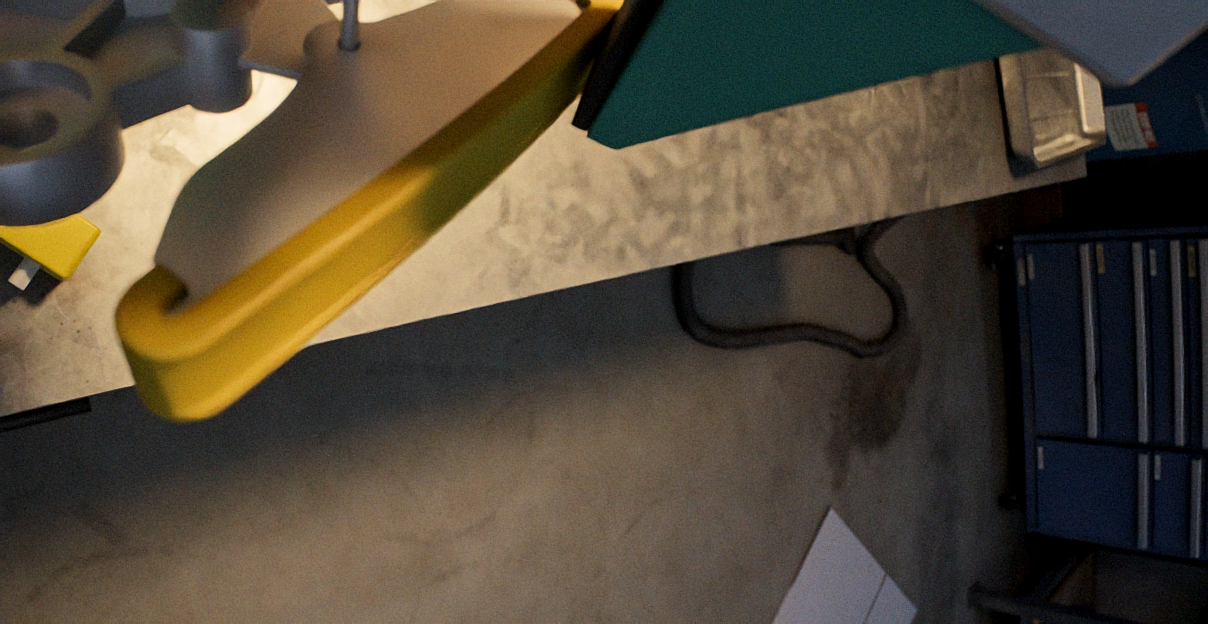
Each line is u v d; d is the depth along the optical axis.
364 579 1.237
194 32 0.067
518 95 0.072
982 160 0.685
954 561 2.597
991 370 2.756
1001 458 2.835
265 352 0.057
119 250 0.253
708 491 1.770
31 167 0.058
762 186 0.478
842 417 2.118
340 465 1.214
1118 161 2.655
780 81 0.068
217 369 0.053
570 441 1.514
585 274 0.389
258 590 1.123
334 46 0.071
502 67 0.076
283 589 1.149
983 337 2.707
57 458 0.947
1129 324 2.299
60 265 0.223
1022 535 3.004
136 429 1.014
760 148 0.477
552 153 0.375
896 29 0.059
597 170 0.394
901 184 0.588
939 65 0.061
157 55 0.072
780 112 0.490
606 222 0.398
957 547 2.609
